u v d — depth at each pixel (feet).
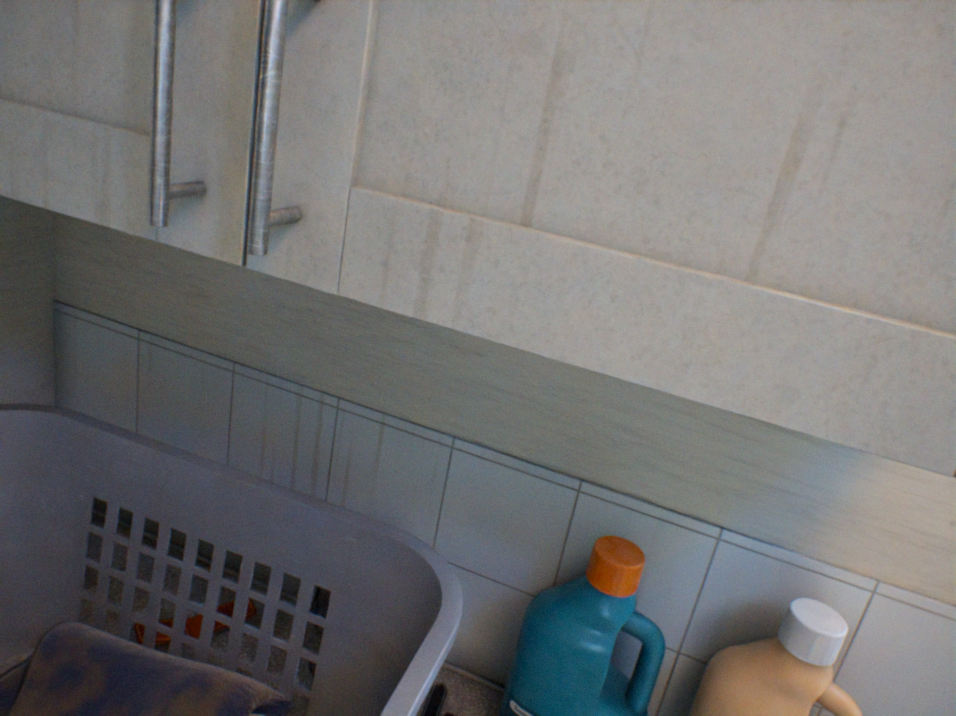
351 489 2.950
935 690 2.341
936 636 2.295
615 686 2.479
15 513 2.610
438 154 1.392
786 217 1.211
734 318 1.258
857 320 1.191
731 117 1.200
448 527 2.834
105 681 2.271
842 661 2.424
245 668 2.491
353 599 2.330
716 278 1.251
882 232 1.167
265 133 1.320
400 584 2.251
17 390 3.218
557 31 1.258
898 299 1.185
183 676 2.244
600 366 1.365
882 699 2.411
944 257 1.146
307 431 2.949
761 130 1.189
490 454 2.683
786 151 1.185
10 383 3.174
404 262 1.449
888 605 2.322
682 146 1.238
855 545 2.331
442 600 2.031
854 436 1.240
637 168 1.273
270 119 1.314
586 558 2.658
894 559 2.300
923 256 1.156
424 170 1.411
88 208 1.697
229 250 1.588
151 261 3.028
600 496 2.573
